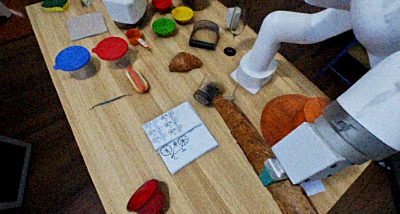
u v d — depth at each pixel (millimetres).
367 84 159
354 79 1853
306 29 436
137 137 556
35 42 1819
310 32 439
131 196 459
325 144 176
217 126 589
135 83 619
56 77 638
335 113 179
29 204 1164
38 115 1456
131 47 725
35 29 743
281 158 215
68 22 758
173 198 484
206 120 597
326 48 2044
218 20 836
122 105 603
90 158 518
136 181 498
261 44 502
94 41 729
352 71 1904
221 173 522
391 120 142
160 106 610
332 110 184
